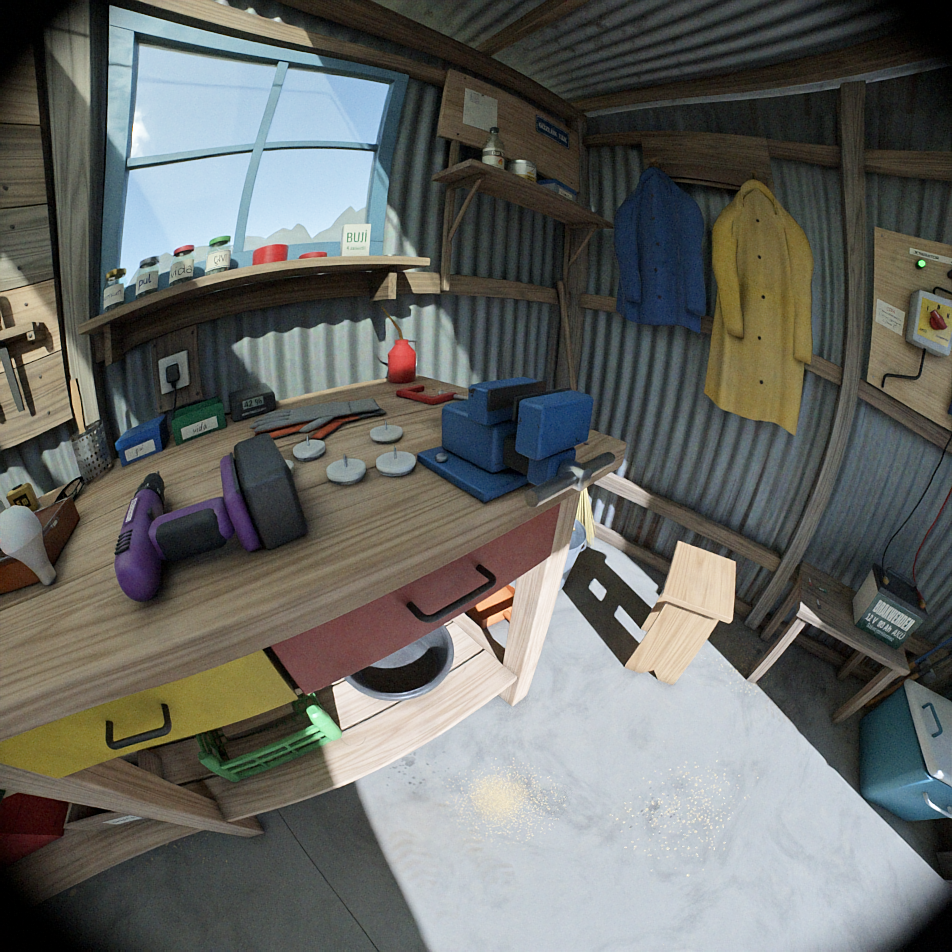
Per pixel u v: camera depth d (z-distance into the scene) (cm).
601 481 163.0
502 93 63.0
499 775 70.0
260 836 31.2
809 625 89.8
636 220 97.7
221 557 25.1
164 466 40.0
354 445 49.4
